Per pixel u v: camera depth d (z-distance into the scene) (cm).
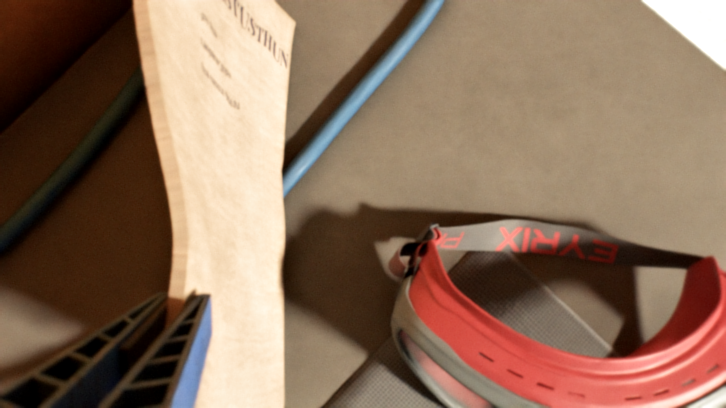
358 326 29.9
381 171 31.1
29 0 28.0
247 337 23.2
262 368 25.1
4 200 30.5
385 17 32.3
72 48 33.0
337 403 29.2
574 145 31.5
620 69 32.1
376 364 29.5
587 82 32.0
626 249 28.8
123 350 12.6
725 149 31.6
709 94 32.0
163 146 15.7
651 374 22.9
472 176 31.1
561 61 32.2
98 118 31.2
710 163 31.5
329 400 29.2
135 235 30.3
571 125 31.6
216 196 21.0
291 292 30.0
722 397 23.0
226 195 22.6
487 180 31.1
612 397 22.6
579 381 22.7
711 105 31.9
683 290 28.8
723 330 24.2
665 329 28.9
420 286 25.2
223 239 21.1
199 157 19.4
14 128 31.0
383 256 30.4
